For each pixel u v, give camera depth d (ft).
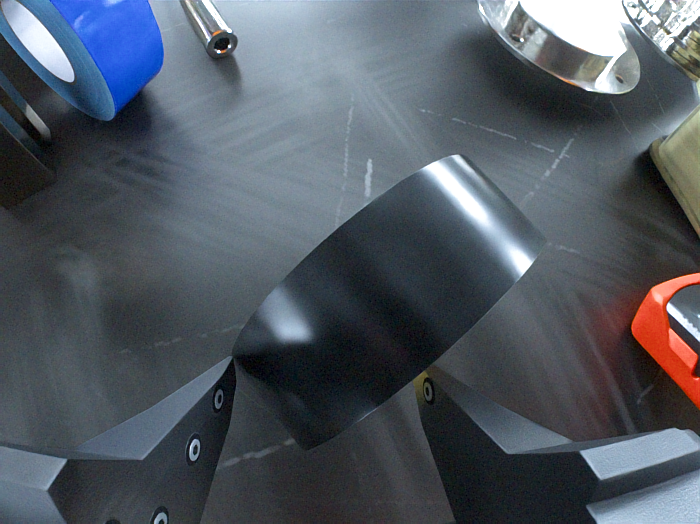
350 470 0.577
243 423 0.586
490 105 0.886
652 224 0.822
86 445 0.205
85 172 0.713
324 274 0.303
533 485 0.194
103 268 0.648
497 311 0.699
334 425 0.309
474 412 0.279
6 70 0.704
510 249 0.320
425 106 0.858
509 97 0.906
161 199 0.709
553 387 0.657
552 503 0.176
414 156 0.802
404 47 0.929
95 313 0.617
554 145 0.866
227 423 0.348
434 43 0.949
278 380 0.334
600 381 0.669
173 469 0.240
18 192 0.649
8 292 0.605
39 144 0.703
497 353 0.671
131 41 0.559
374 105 0.842
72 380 0.570
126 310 0.627
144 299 0.638
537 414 0.636
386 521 0.551
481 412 0.278
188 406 0.275
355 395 0.295
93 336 0.602
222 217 0.709
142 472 0.201
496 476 0.233
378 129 0.818
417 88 0.877
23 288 0.612
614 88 0.850
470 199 0.336
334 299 0.299
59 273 0.633
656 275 0.770
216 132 0.776
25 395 0.545
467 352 0.666
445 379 0.341
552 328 0.698
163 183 0.722
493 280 0.299
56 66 0.659
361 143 0.800
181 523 0.243
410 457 0.593
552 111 0.910
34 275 0.624
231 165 0.750
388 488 0.572
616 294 0.740
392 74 0.886
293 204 0.733
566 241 0.771
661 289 0.633
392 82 0.875
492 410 0.280
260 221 0.714
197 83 0.822
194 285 0.658
